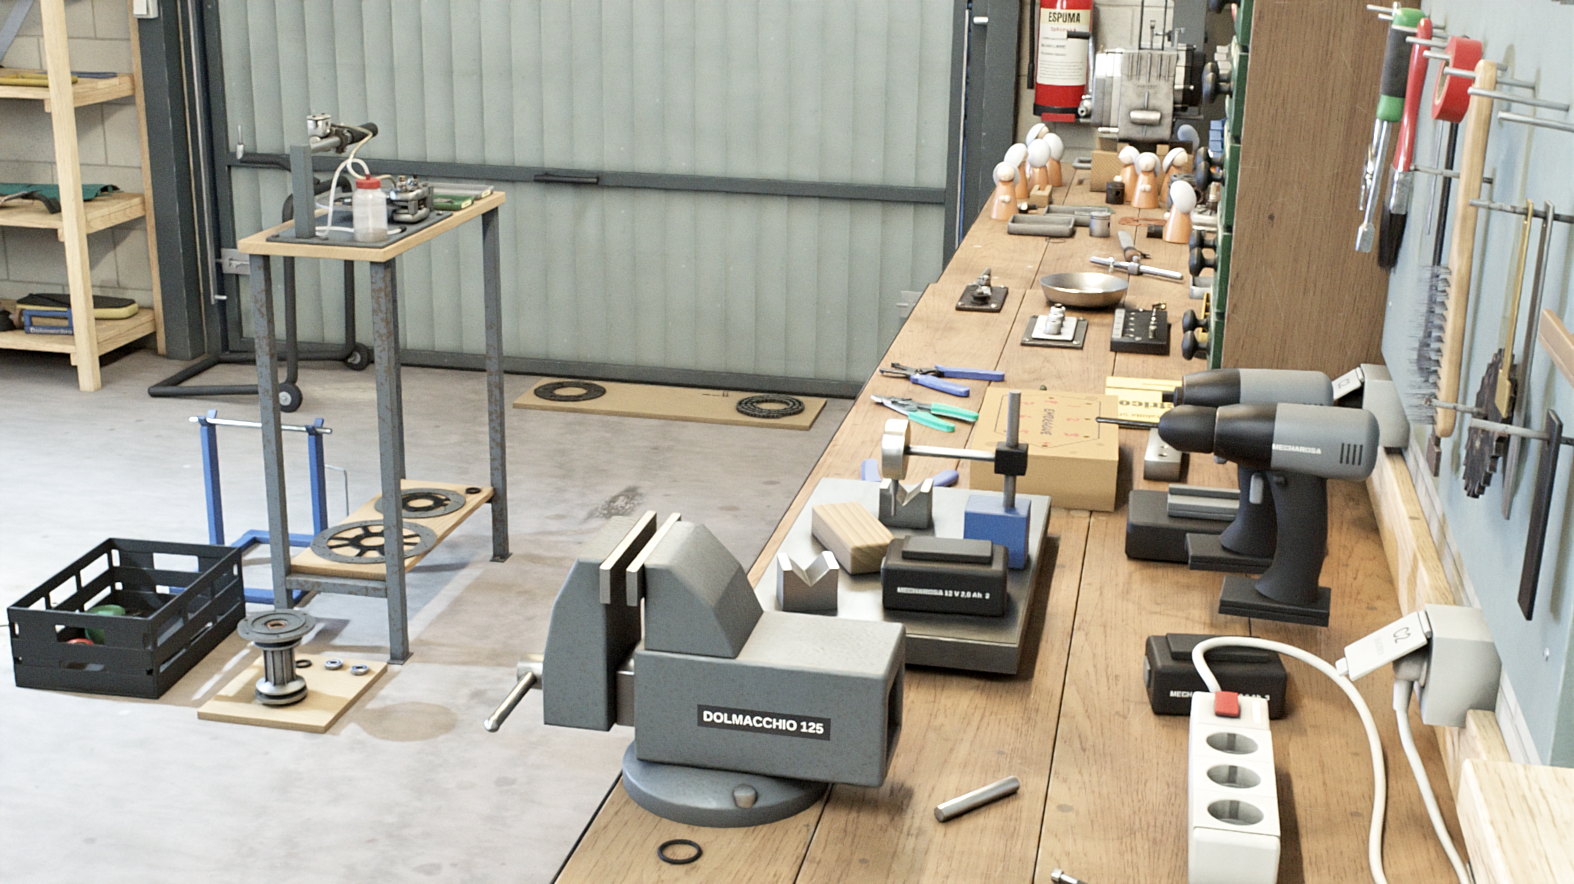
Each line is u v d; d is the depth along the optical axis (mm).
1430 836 1358
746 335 5683
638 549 1399
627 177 5578
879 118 5404
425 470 4926
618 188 5630
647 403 5500
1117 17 5129
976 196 5355
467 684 3665
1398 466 1938
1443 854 1333
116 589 3973
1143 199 3920
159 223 5810
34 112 5898
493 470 4248
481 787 3263
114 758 3343
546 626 3947
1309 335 2027
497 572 4238
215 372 5811
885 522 1855
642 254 5676
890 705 1419
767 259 5599
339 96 5723
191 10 5643
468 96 5643
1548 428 1051
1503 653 1213
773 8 5374
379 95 5701
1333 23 1928
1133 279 3253
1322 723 1534
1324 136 1963
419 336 5911
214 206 5895
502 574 4227
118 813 3153
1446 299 1301
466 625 3945
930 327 2811
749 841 1335
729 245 5610
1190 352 2106
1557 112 1176
